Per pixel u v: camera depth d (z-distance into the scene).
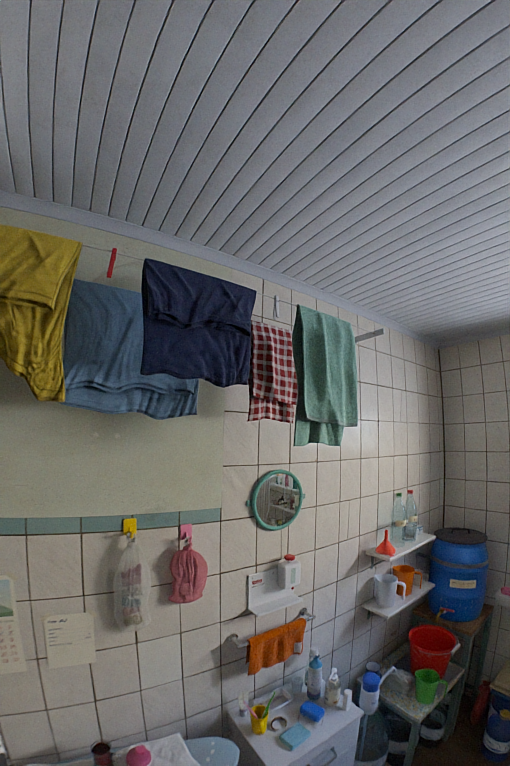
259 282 1.256
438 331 1.897
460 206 0.786
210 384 1.077
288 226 0.965
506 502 1.638
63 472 0.771
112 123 0.545
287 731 0.805
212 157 0.677
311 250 1.102
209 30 0.367
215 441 1.062
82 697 0.662
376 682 1.061
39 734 0.555
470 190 0.714
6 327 0.471
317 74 0.459
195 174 0.733
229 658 0.966
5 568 0.635
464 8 0.283
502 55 0.343
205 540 0.991
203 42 0.389
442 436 2.069
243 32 0.374
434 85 0.442
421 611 1.619
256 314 1.228
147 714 0.757
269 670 1.052
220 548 1.019
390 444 1.663
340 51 0.405
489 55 0.352
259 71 0.453
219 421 1.080
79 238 0.853
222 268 1.158
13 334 0.474
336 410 0.882
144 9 0.315
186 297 0.665
